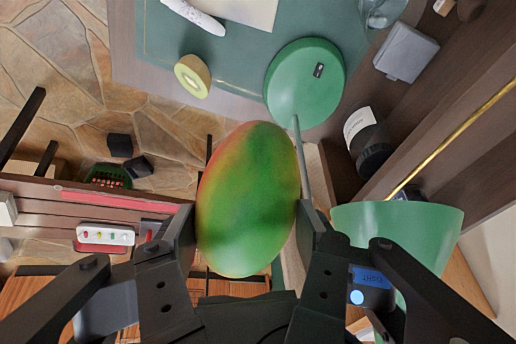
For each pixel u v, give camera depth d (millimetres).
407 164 385
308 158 1099
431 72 483
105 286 90
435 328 75
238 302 77
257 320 70
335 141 593
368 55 462
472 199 395
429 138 353
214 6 379
